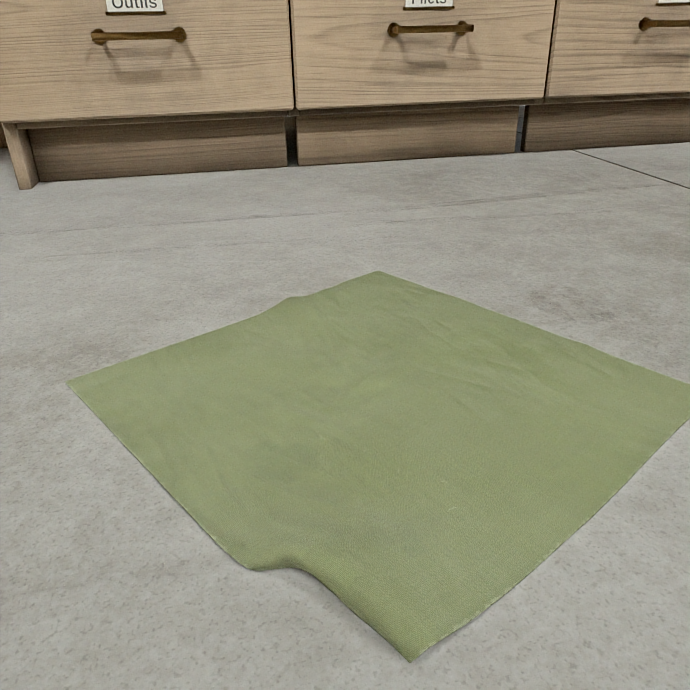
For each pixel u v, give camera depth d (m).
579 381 0.411
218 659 0.238
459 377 0.419
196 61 0.901
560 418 0.374
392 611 0.243
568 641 0.242
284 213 0.802
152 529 0.301
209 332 0.491
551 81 1.023
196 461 0.344
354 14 0.916
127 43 0.872
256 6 0.885
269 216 0.791
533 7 0.964
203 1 0.868
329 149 1.068
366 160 1.090
